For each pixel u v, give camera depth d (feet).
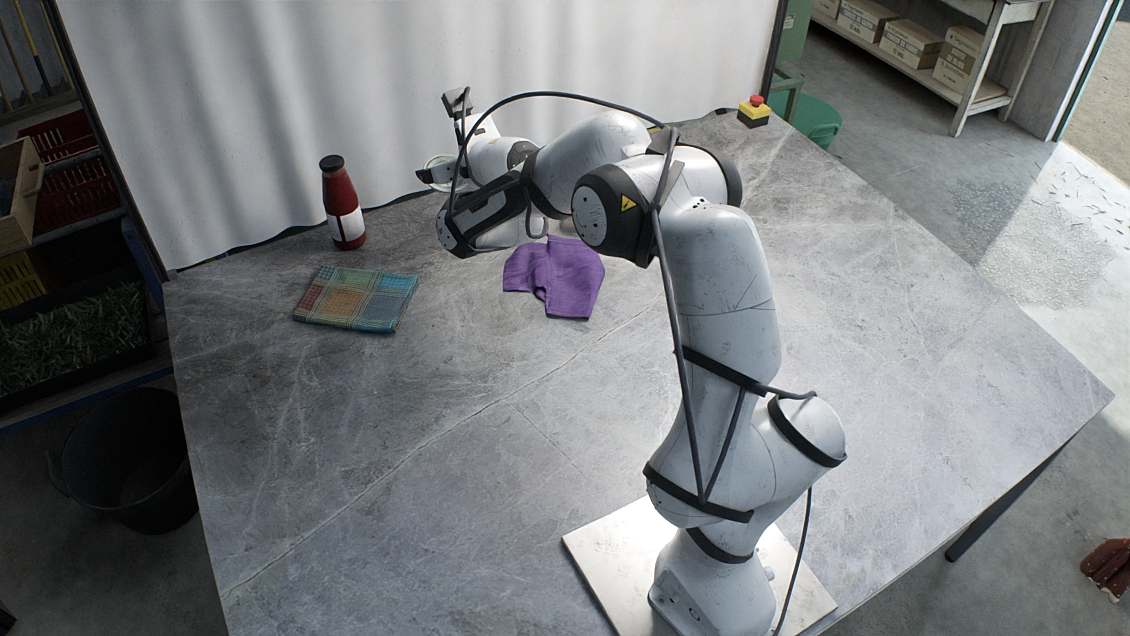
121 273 7.454
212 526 3.579
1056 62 11.150
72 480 5.740
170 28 3.884
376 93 4.946
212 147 4.547
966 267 5.246
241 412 4.123
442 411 4.187
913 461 3.984
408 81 4.999
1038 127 11.991
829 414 2.626
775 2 6.167
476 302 4.834
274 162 4.931
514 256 5.076
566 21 5.259
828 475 3.920
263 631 3.196
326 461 3.911
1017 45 11.759
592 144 2.723
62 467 5.688
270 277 4.965
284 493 3.752
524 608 3.357
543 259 5.025
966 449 4.040
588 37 5.483
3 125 11.706
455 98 3.904
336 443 4.000
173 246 4.869
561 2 5.142
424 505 3.743
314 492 3.767
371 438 4.034
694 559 3.021
